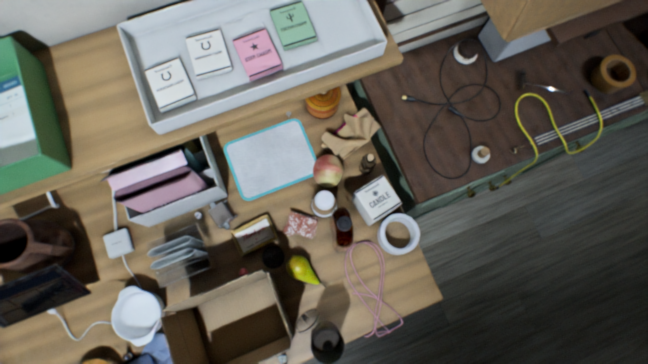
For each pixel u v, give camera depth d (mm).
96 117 682
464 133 1232
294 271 1026
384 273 1085
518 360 1890
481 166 1208
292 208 1120
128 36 713
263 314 1047
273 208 1118
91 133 675
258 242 1088
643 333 1936
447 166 1205
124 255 1075
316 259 1089
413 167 1201
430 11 1083
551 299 1961
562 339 1918
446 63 1288
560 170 2121
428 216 2041
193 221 1103
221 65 697
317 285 1072
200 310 1044
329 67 691
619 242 2039
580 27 967
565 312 1948
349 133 1151
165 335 837
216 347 1024
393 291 1075
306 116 1187
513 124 1244
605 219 2065
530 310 1946
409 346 1890
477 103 1258
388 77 1269
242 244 1086
